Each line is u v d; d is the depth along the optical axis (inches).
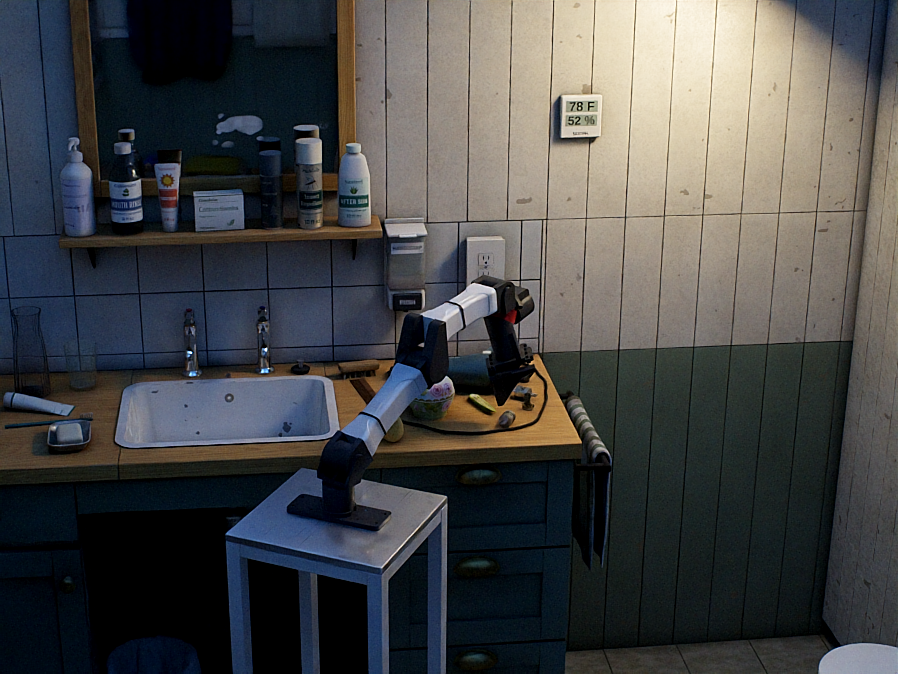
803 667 157.84
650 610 160.15
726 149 143.03
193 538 150.83
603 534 137.99
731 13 138.45
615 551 157.10
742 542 158.55
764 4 138.51
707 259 146.76
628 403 151.24
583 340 148.25
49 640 131.12
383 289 143.94
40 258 138.90
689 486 155.40
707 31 138.80
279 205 135.96
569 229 144.03
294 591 154.30
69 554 128.08
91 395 137.96
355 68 136.19
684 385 151.27
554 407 136.08
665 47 138.86
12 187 136.27
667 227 145.12
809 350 151.56
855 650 129.72
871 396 147.11
